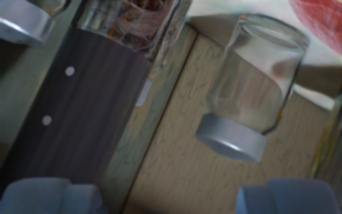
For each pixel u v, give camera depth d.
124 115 0.390
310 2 0.429
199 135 0.518
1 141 0.543
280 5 0.499
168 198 0.621
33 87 0.555
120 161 0.594
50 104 0.380
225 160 0.651
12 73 0.547
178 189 0.626
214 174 0.645
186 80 0.629
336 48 0.419
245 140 0.507
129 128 0.598
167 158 0.620
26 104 0.553
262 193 0.091
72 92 0.379
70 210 0.087
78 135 0.374
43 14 0.430
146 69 0.397
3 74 0.543
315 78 0.628
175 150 0.624
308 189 0.091
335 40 0.418
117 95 0.384
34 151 0.373
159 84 0.613
